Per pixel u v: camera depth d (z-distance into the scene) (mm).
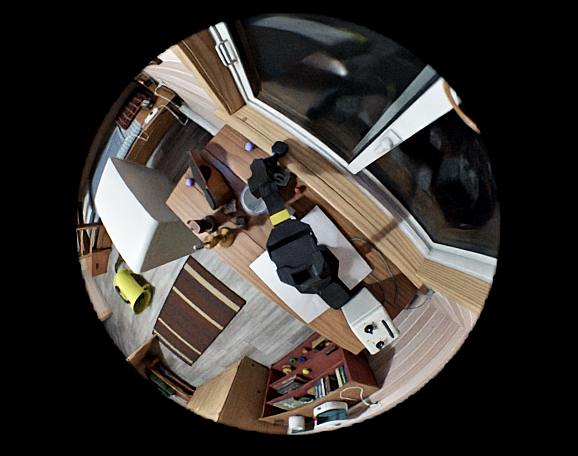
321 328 836
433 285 555
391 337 556
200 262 1726
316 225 801
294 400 1015
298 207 818
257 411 981
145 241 842
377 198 647
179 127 1683
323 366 1320
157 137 1569
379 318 588
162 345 1811
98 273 1553
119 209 837
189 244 1428
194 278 1732
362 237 813
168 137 1692
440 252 574
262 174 542
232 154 818
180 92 916
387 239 695
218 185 758
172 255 1237
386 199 646
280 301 836
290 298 817
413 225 645
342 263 803
